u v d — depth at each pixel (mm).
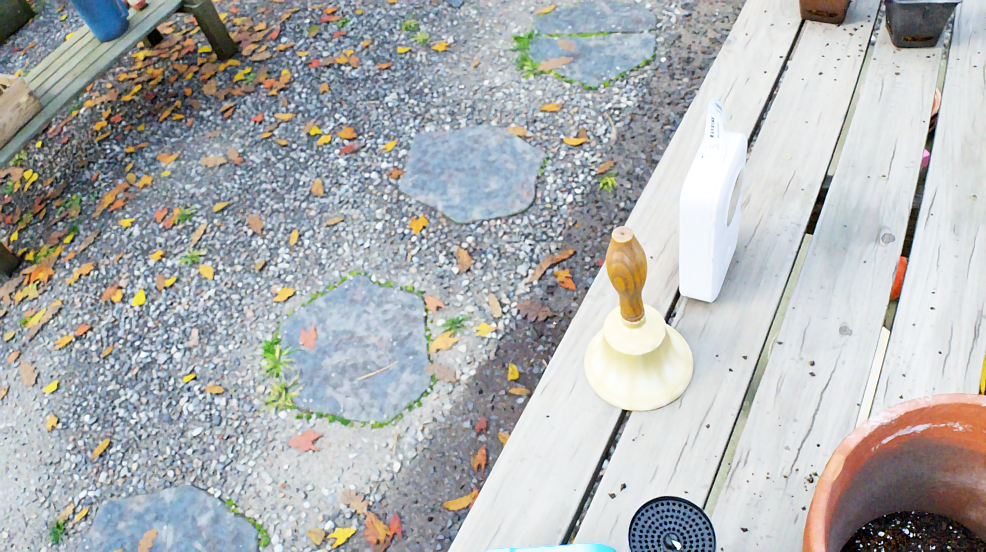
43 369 1785
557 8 2341
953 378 474
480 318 1593
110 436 1606
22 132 2095
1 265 2038
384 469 1408
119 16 2326
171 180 2184
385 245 1807
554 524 472
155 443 1563
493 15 2398
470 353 1538
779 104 682
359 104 2231
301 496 1405
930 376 479
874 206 581
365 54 2413
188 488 1465
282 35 2623
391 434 1451
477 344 1552
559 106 2010
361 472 1411
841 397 485
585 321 570
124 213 2133
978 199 562
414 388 1504
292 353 1637
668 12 2189
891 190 588
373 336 1618
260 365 1645
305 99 2321
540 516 477
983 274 518
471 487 1342
